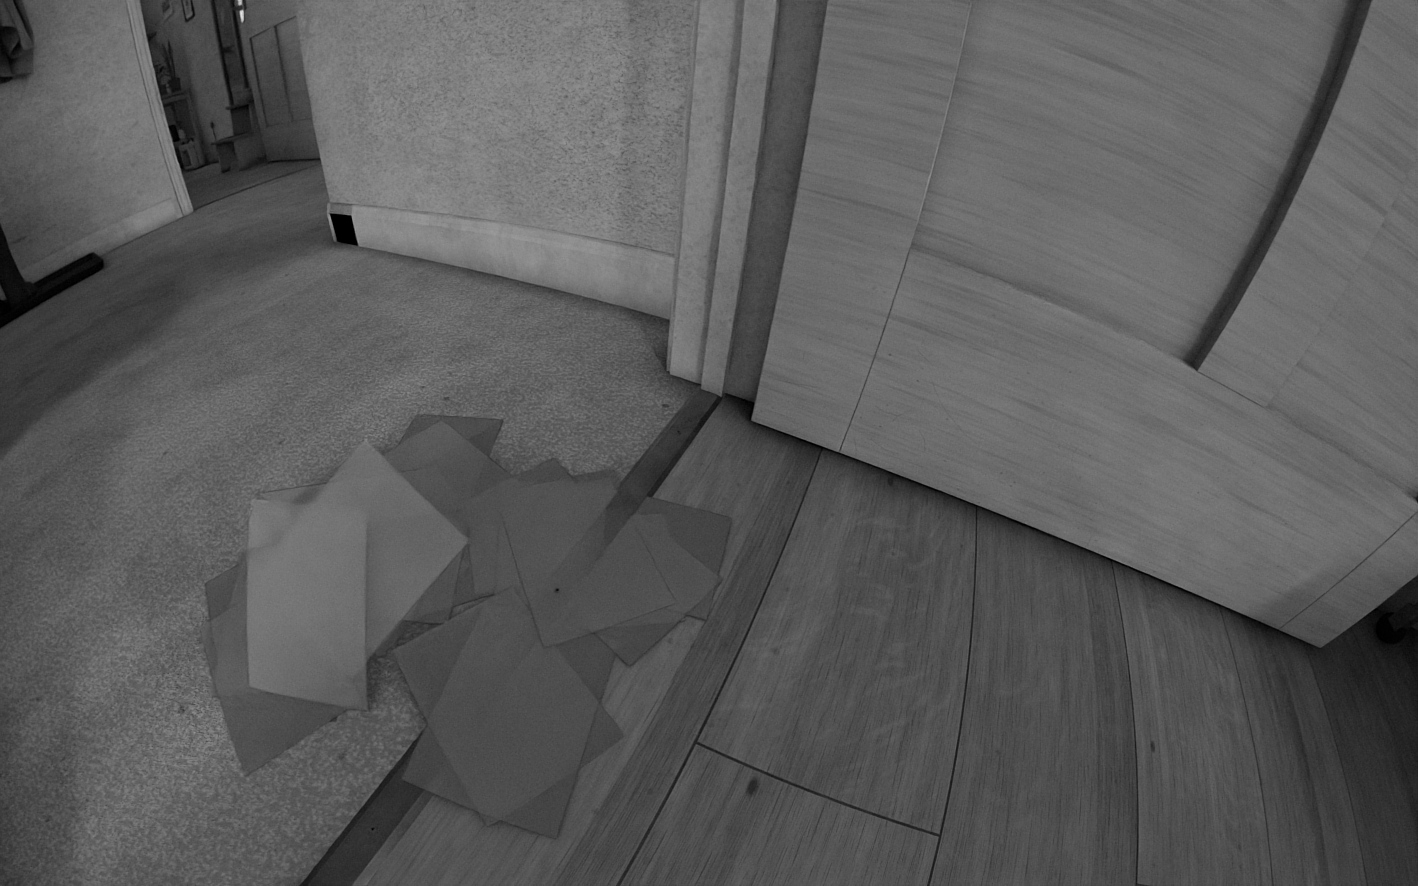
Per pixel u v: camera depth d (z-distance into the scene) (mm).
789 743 304
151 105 1128
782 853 247
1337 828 149
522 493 465
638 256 698
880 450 494
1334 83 112
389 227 897
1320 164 143
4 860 117
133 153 1159
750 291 506
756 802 273
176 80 2484
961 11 234
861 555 430
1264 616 327
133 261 1068
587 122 608
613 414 561
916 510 474
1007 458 424
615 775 284
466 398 569
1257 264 211
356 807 243
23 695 212
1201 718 275
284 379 585
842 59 296
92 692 241
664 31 487
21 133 733
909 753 294
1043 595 393
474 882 222
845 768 289
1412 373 150
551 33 539
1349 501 222
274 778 243
